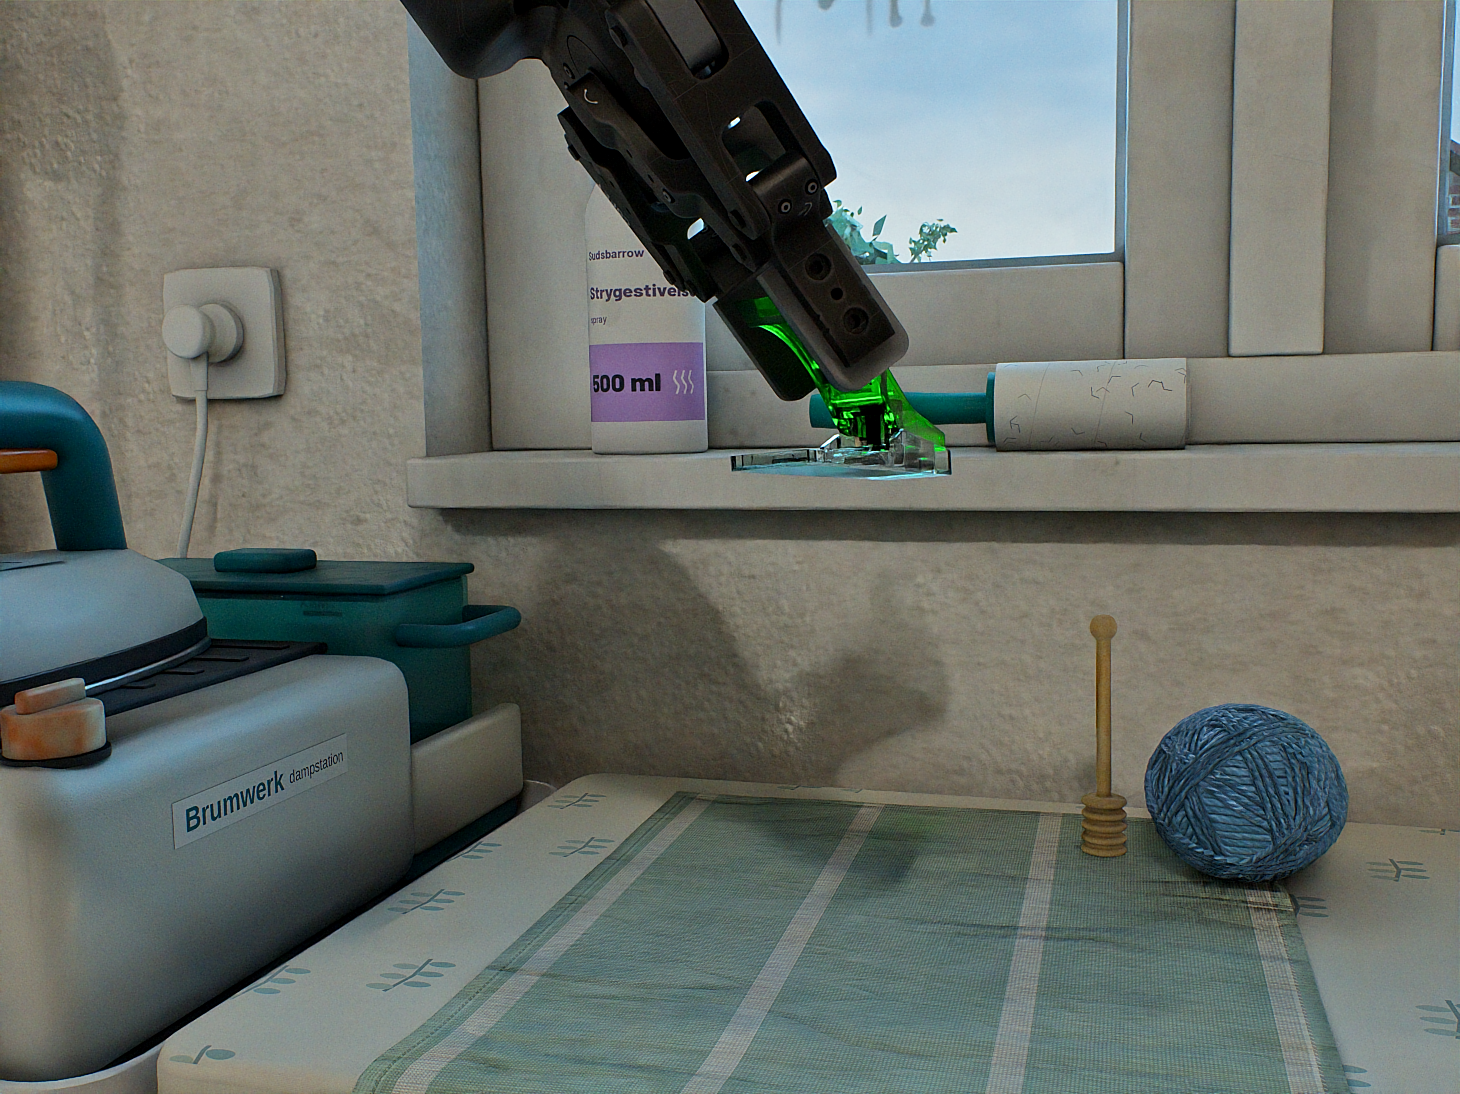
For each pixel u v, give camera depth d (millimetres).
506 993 529
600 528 882
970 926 587
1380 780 763
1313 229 822
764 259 354
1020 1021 498
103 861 530
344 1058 484
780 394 428
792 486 811
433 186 918
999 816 735
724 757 873
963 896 620
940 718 830
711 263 423
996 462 776
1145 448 796
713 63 364
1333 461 725
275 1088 477
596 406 884
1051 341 903
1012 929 582
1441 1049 476
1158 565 785
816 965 549
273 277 926
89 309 978
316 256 921
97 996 528
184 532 930
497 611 817
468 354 964
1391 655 755
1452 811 754
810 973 542
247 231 935
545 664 903
